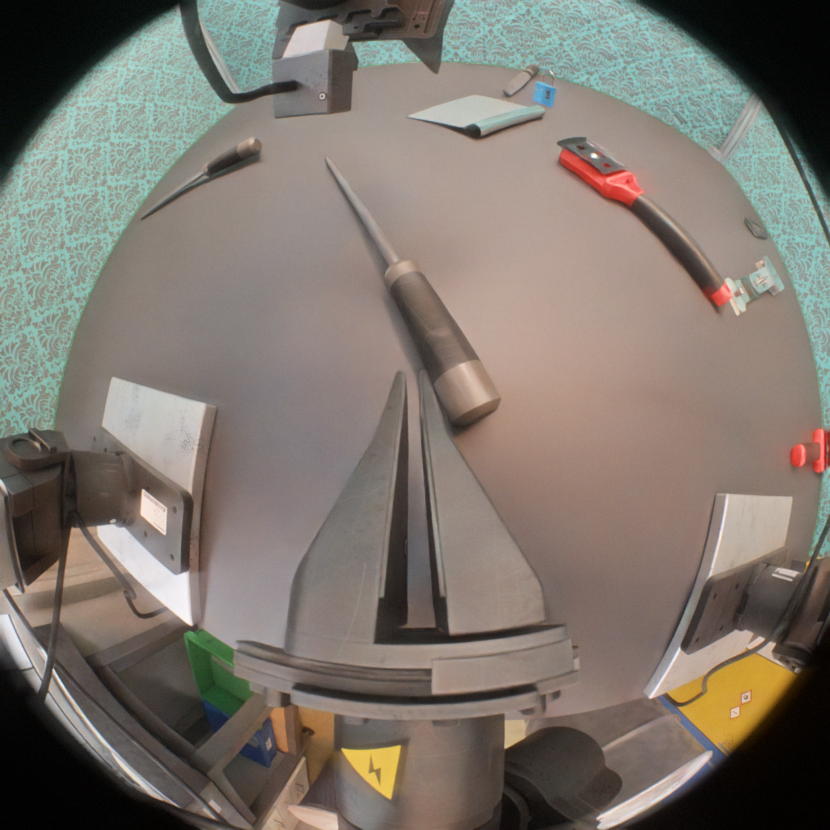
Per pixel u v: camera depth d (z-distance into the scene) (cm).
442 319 13.9
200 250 21.5
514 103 21.2
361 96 25.7
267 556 15.5
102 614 34.1
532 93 23.0
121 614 42.1
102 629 31.2
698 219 16.4
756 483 11.6
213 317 19.2
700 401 13.9
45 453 6.5
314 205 20.2
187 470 15.6
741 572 8.6
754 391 12.9
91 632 26.0
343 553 5.4
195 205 24.1
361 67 31.4
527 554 14.0
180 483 15.5
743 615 6.7
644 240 16.5
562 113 21.2
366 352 17.0
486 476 15.1
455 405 13.2
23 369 14.1
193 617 14.0
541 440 15.1
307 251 19.1
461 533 5.6
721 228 15.9
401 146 20.9
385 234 18.6
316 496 15.9
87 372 22.1
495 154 19.6
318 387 17.0
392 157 20.6
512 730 63.0
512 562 5.0
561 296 16.4
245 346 18.2
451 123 20.4
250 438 17.0
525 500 14.6
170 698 44.6
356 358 17.0
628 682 10.5
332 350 17.3
